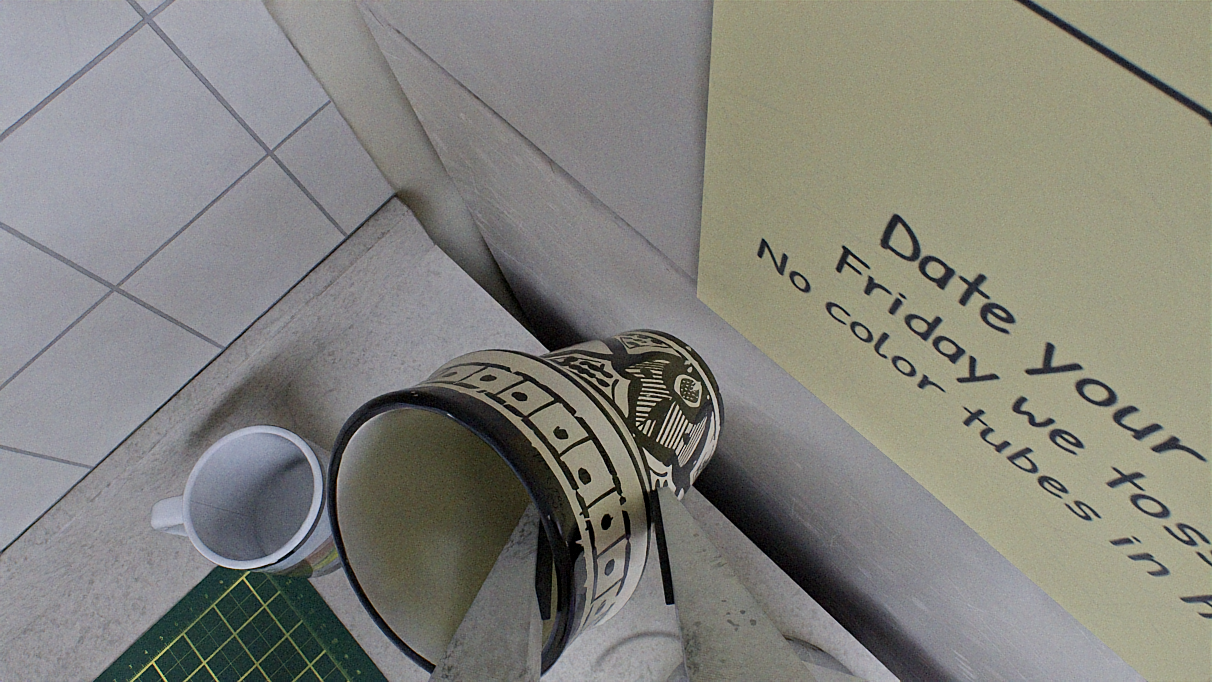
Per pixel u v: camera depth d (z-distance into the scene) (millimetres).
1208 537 168
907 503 317
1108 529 198
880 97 141
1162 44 96
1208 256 114
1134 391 149
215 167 423
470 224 664
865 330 218
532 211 425
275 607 535
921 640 510
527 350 575
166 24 351
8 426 438
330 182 498
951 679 534
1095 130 112
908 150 146
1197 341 127
